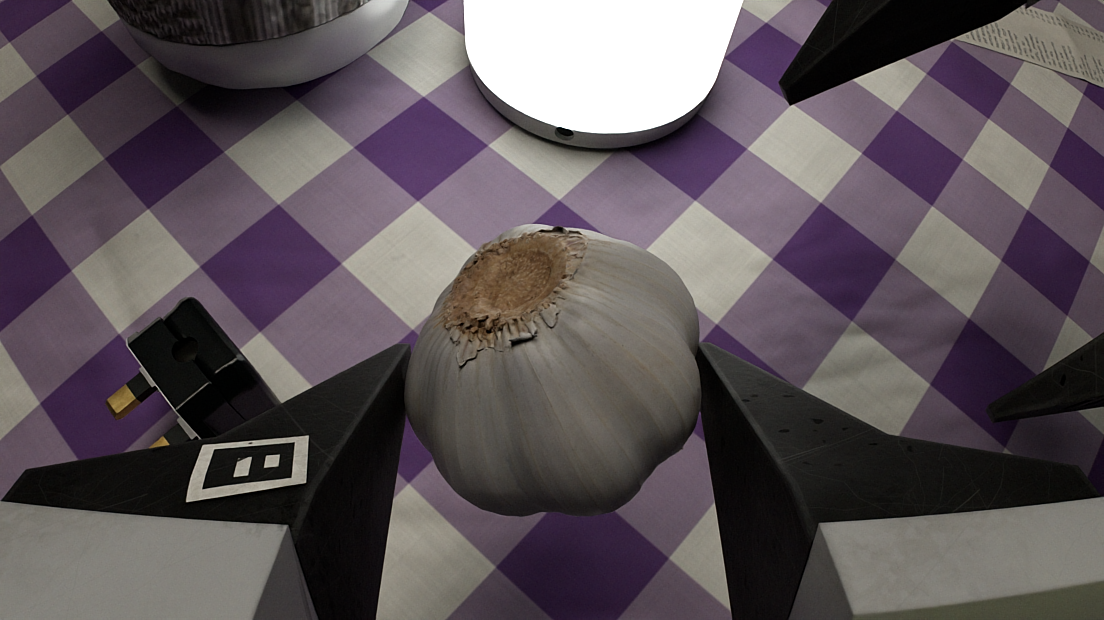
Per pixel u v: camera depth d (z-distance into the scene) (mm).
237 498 72
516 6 239
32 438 224
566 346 99
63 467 75
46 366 236
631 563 223
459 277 116
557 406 98
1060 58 355
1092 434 252
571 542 224
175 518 66
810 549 68
